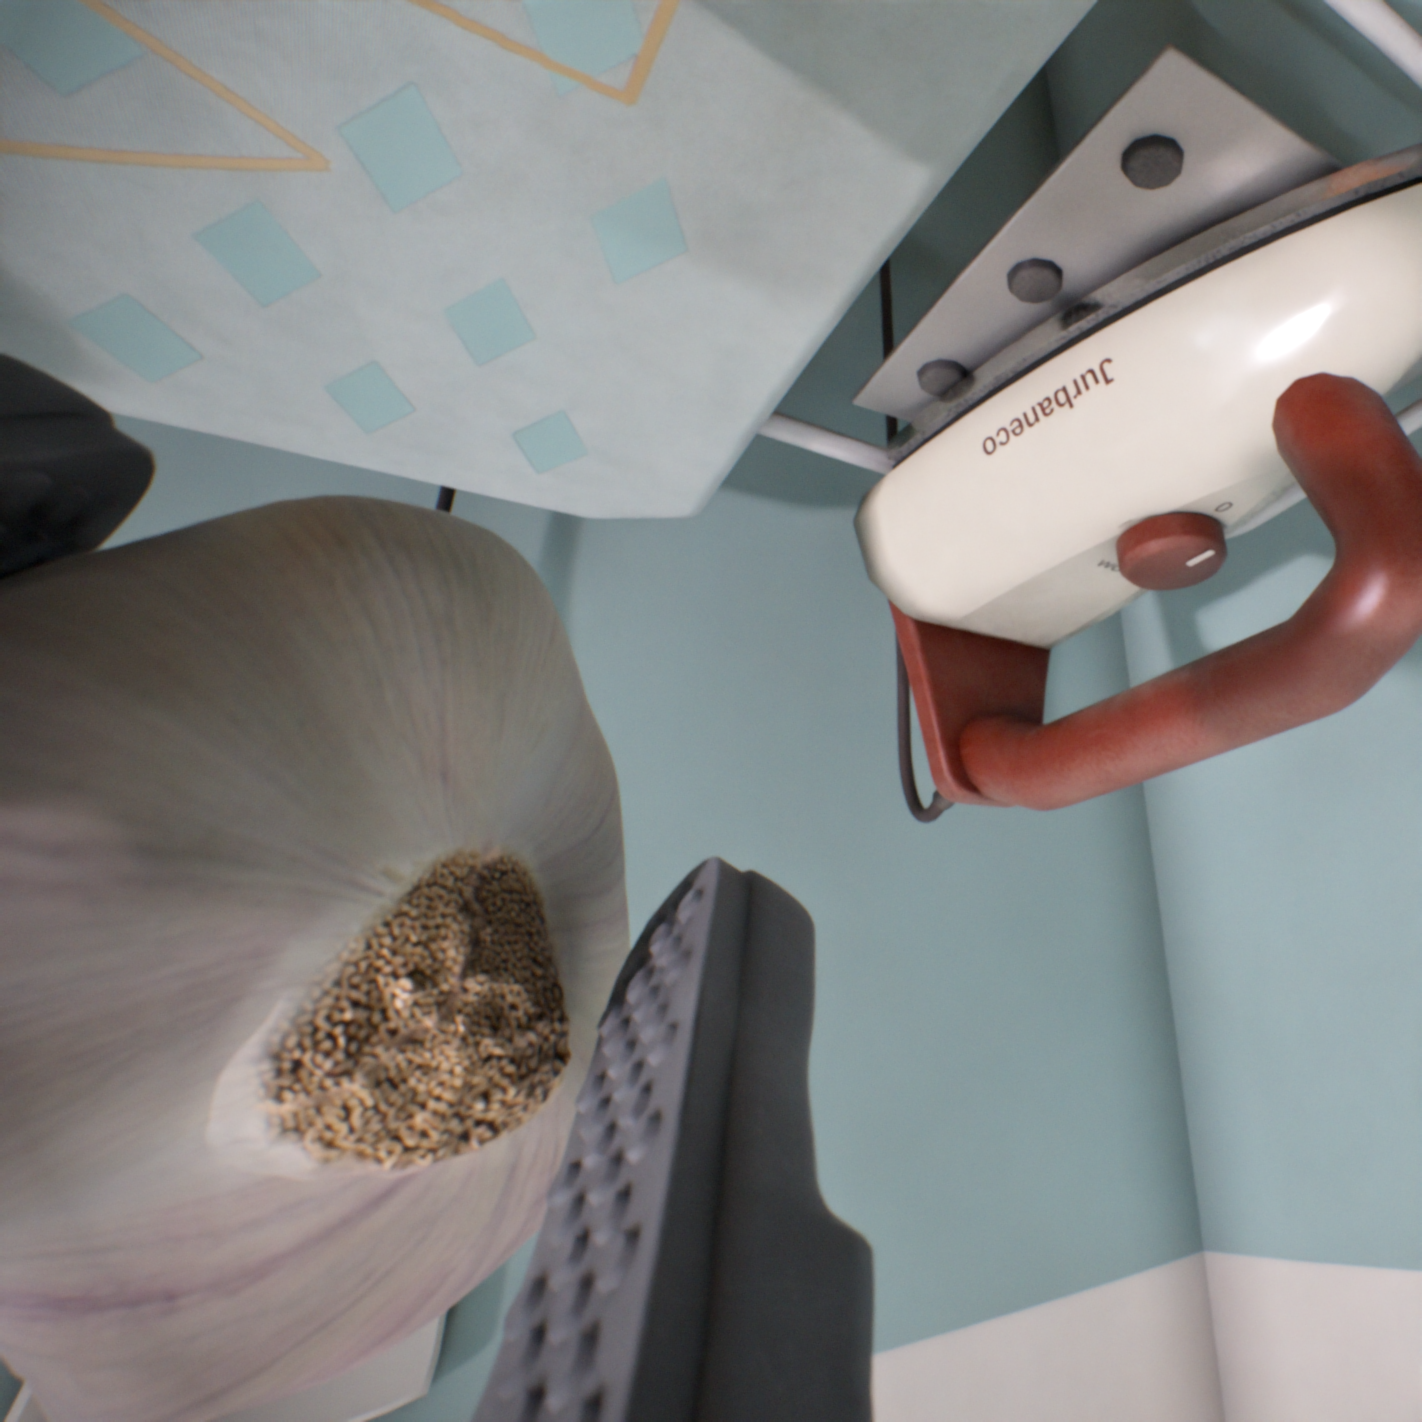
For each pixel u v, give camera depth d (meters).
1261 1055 0.452
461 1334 0.268
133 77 0.180
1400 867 0.415
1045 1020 0.454
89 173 0.198
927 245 0.629
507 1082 0.064
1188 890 0.514
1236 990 0.473
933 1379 0.348
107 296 0.228
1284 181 0.267
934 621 0.354
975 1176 0.397
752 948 0.070
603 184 0.222
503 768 0.067
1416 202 0.247
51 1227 0.054
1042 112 0.792
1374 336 0.255
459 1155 0.063
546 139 0.208
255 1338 0.057
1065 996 0.467
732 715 0.419
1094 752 0.297
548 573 0.388
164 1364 0.056
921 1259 0.366
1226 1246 0.440
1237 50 0.616
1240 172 0.263
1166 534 0.293
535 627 0.072
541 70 0.192
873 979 0.409
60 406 0.056
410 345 0.260
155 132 0.191
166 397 0.263
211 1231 0.056
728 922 0.071
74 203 0.204
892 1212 0.368
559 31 0.184
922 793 0.465
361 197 0.212
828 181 0.234
